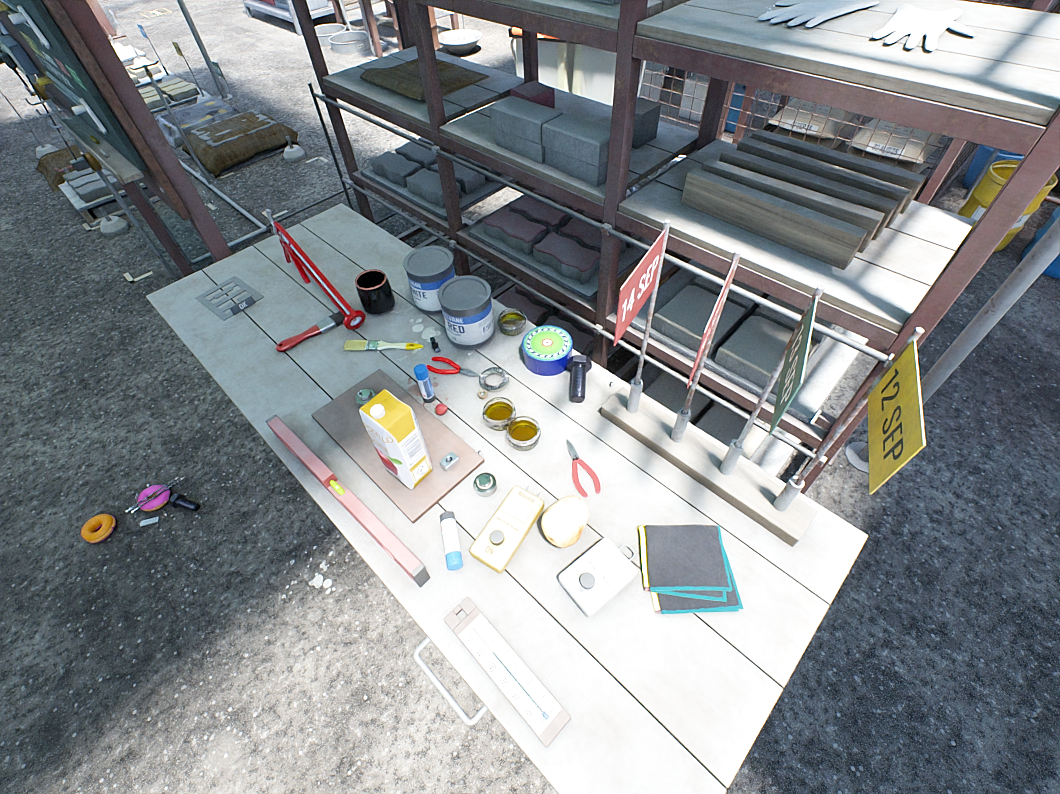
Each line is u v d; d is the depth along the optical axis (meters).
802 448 1.333
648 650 0.732
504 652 0.731
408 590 0.802
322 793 1.306
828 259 1.112
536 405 1.033
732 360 1.397
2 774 1.360
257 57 5.205
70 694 1.478
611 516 0.869
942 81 0.762
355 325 1.194
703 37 0.943
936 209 1.241
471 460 0.940
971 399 2.034
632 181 1.398
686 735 0.665
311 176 3.485
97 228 3.155
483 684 0.713
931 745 1.320
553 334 1.097
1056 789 1.253
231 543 1.762
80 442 2.075
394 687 1.456
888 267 1.104
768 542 0.829
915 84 0.770
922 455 1.878
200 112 4.103
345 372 1.115
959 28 0.884
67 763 1.370
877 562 1.630
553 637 0.749
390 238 1.449
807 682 1.423
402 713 1.414
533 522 0.851
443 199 2.030
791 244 1.153
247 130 3.565
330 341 1.181
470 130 1.642
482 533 0.830
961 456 1.868
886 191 1.155
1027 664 1.429
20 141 4.068
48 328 2.551
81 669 1.520
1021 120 0.713
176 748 1.382
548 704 0.687
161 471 1.967
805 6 1.005
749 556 0.815
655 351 1.542
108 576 1.703
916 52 0.844
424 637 1.539
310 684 1.469
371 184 2.247
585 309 1.669
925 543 1.664
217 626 1.585
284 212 3.187
